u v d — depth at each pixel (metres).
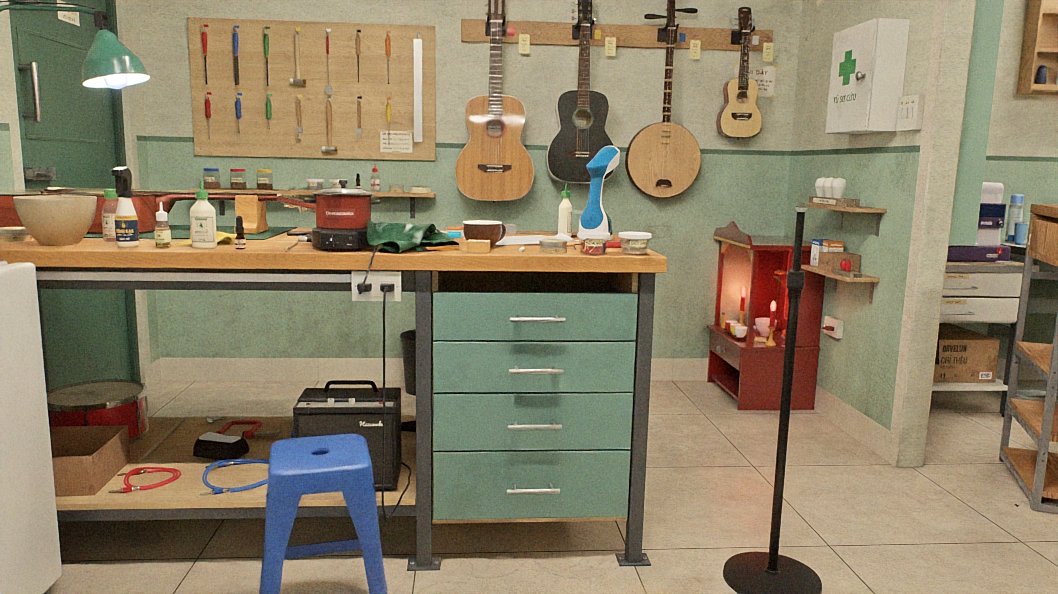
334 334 3.764
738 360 3.470
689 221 3.808
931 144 2.641
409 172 3.661
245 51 3.496
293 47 3.509
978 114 2.684
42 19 2.758
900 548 2.225
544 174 3.713
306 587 1.956
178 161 3.570
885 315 2.919
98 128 3.183
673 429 3.202
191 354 3.726
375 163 3.572
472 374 1.978
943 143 2.641
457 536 2.241
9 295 1.677
